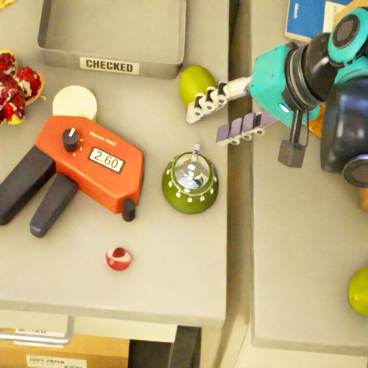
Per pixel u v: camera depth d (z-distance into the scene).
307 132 0.882
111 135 1.105
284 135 1.193
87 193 1.096
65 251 1.058
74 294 1.030
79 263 1.052
